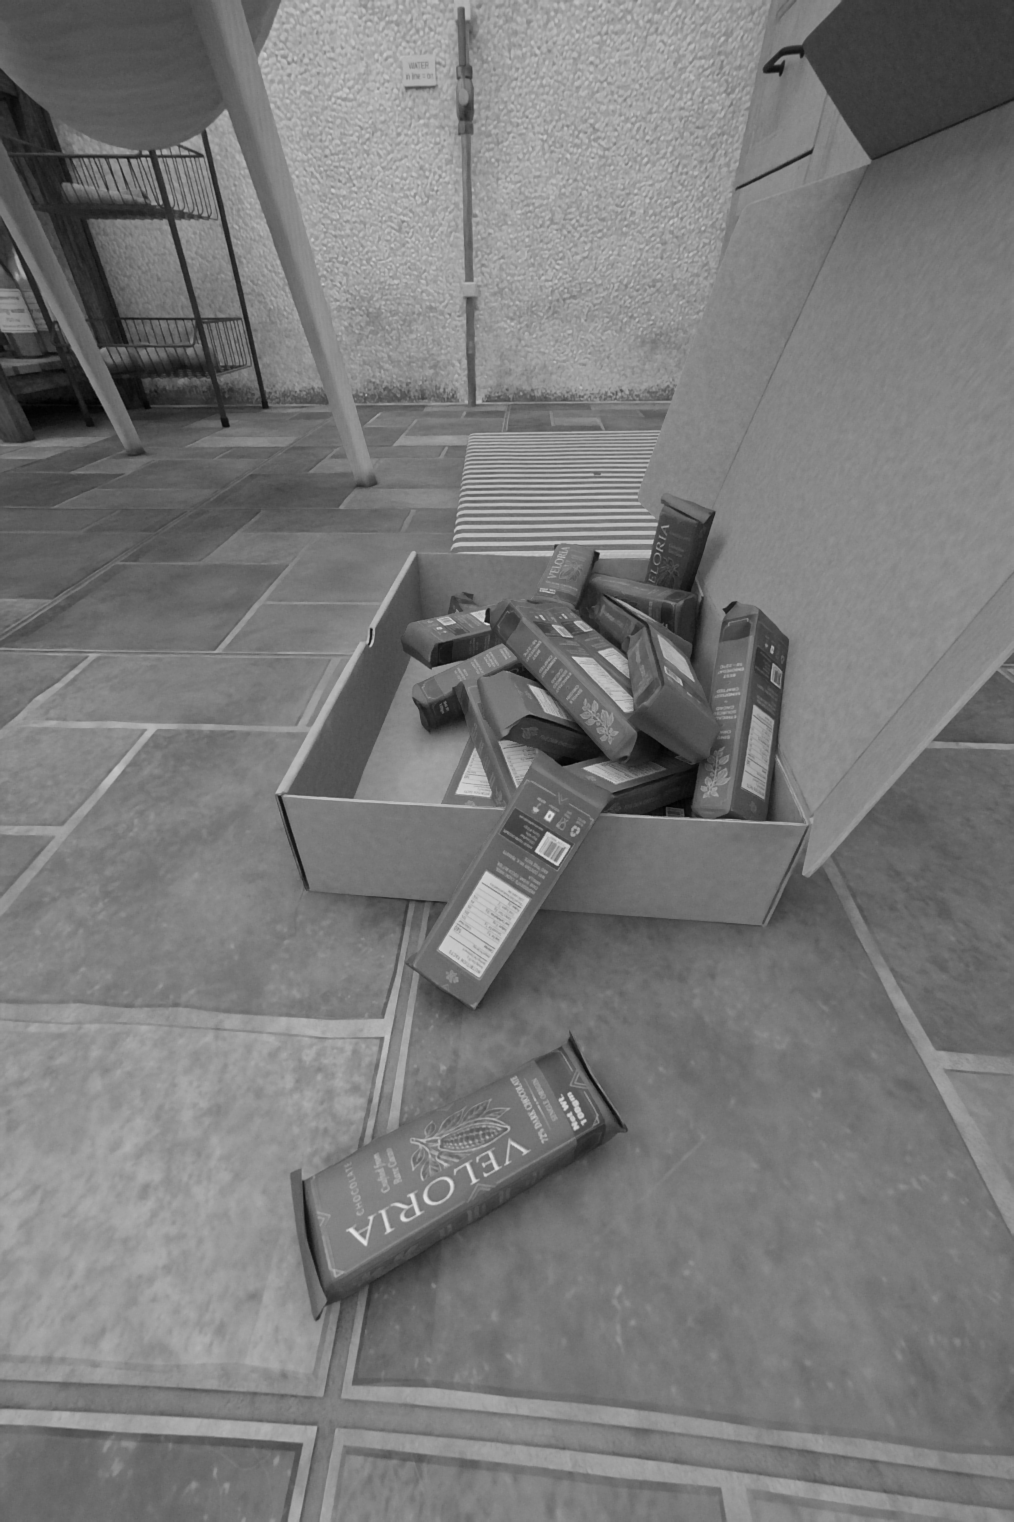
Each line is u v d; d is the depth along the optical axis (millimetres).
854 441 289
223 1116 235
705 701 286
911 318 269
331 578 669
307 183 1409
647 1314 189
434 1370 180
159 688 490
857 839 346
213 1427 174
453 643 408
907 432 250
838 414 310
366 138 1358
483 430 1349
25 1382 183
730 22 1232
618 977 280
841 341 327
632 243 1436
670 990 274
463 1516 161
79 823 367
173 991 277
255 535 793
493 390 1644
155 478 1049
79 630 578
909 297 275
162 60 761
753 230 398
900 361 268
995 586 189
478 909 249
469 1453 169
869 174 345
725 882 282
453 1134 207
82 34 791
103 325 1560
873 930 297
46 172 1392
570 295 1503
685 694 266
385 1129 232
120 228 1485
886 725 220
